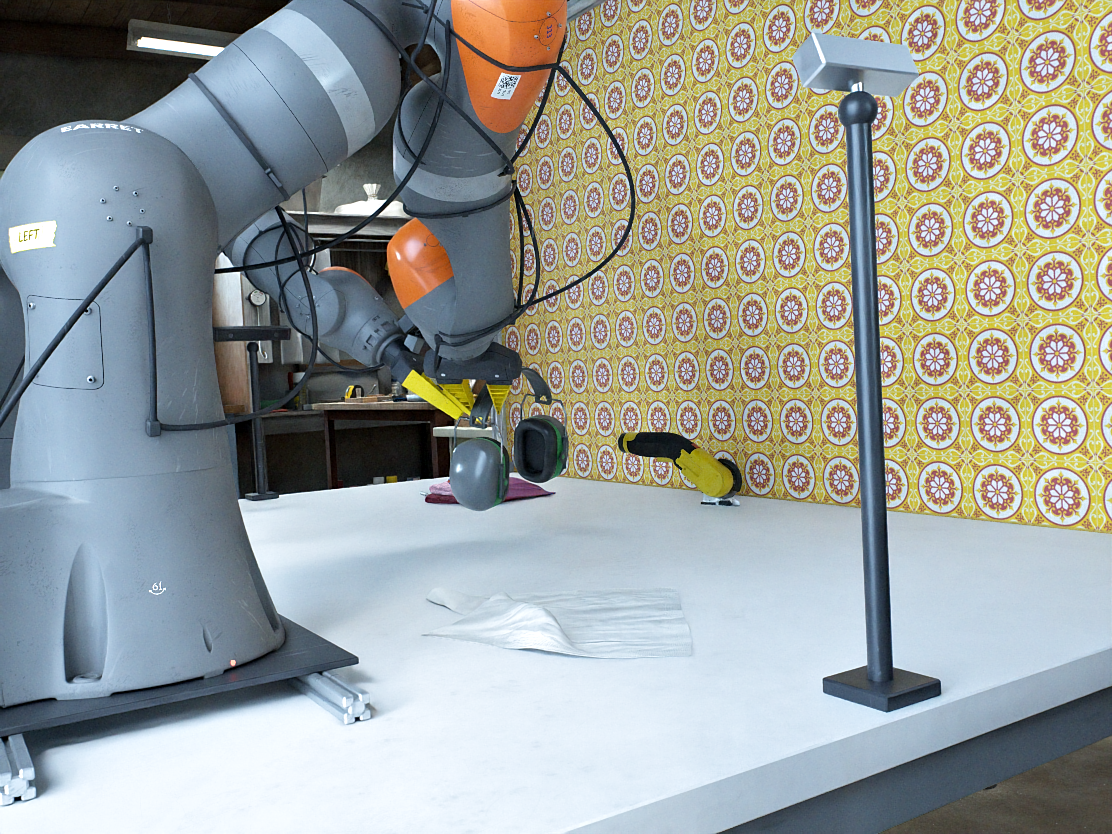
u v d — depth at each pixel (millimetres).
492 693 799
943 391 1548
